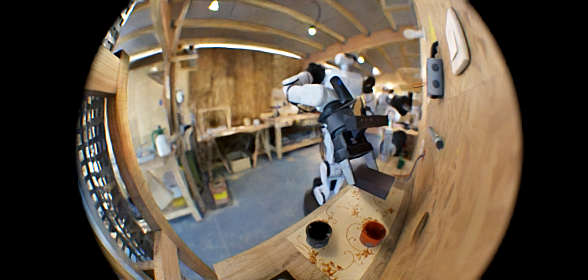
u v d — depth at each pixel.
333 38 2.233
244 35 1.826
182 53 0.675
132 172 0.097
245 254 0.261
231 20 1.277
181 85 1.629
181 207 0.955
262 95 2.834
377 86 4.532
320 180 1.398
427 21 0.163
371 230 0.316
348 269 0.218
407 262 0.102
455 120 0.108
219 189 1.335
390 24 1.258
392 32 1.451
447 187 0.099
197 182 1.554
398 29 1.334
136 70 0.834
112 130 0.057
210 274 0.220
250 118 2.798
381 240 0.259
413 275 0.061
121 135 0.075
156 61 1.109
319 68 0.713
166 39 0.756
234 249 0.873
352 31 1.859
